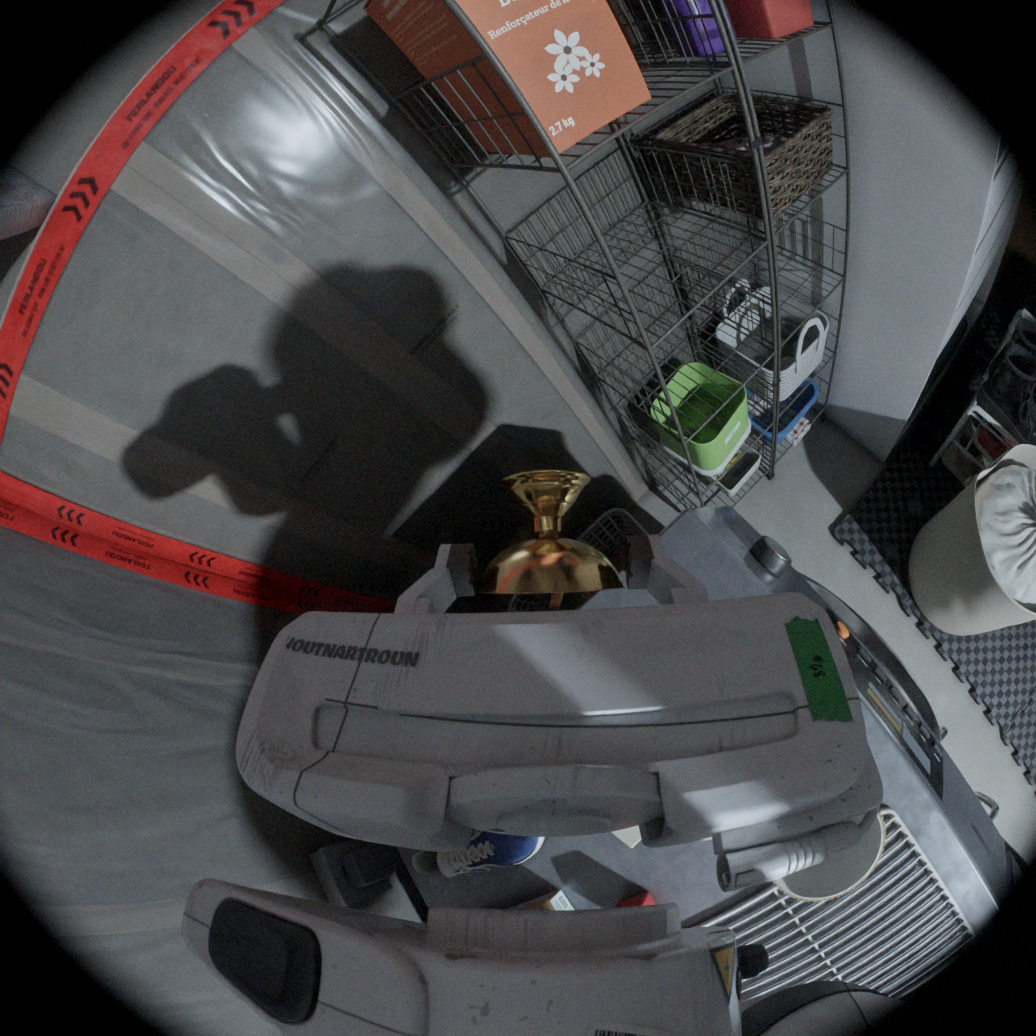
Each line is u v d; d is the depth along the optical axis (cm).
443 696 11.3
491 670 11.9
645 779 8.4
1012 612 46.9
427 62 28.5
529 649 12.3
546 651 12.2
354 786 8.3
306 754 9.8
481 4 17.9
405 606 15.2
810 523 118.5
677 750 9.5
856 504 109.2
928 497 94.9
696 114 50.8
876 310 69.3
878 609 98.2
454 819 10.1
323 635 13.3
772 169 41.4
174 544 66.9
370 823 8.1
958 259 38.8
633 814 9.2
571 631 12.7
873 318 72.1
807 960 20.5
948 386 96.0
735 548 44.6
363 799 8.0
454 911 6.3
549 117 29.2
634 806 8.6
